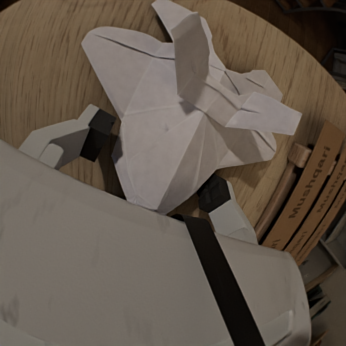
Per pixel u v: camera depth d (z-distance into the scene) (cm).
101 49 6.2
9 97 6.5
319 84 10.0
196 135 7.8
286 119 6.4
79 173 10.1
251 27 7.5
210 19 7.1
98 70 6.7
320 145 10.6
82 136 6.2
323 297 67.9
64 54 6.6
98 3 5.5
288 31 77.4
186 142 7.7
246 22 7.3
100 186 10.9
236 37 7.8
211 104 7.3
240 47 8.2
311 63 9.0
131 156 7.9
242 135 9.8
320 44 82.0
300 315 5.9
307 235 18.3
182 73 6.0
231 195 10.2
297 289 7.4
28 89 6.8
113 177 10.8
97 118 6.7
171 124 7.7
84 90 7.9
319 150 10.9
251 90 8.4
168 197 8.2
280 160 12.9
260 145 10.4
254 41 8.0
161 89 7.5
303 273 79.0
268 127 7.0
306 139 12.4
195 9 6.7
